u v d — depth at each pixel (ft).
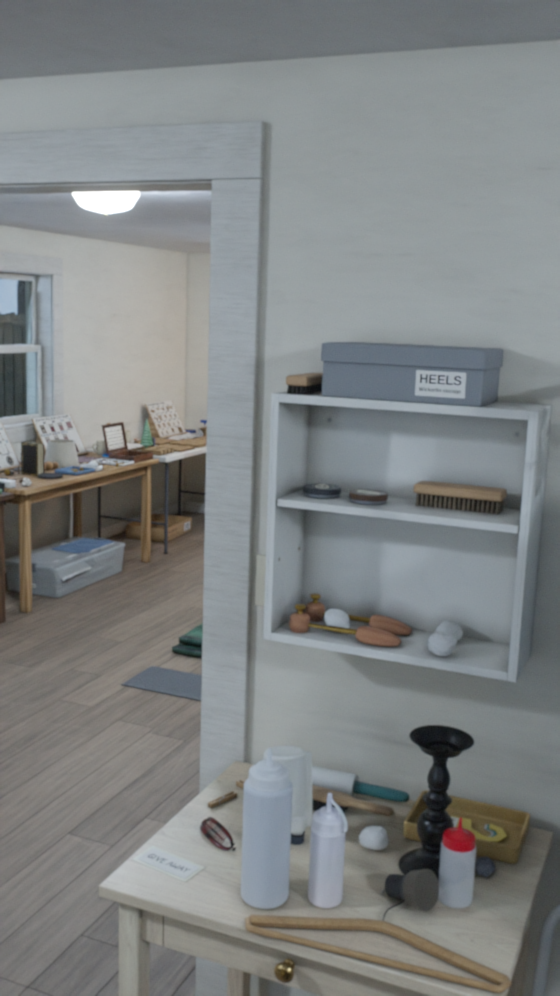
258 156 6.456
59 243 22.292
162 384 27.228
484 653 6.160
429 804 5.778
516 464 6.158
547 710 6.350
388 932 5.247
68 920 9.474
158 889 5.606
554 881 6.514
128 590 20.661
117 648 17.109
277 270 6.593
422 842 5.858
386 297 6.332
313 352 6.586
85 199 12.650
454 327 6.193
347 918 5.321
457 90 5.960
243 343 6.710
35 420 21.828
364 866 5.914
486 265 6.057
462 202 6.053
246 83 6.471
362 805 6.437
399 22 5.463
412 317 6.287
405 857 5.954
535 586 6.180
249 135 6.458
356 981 5.183
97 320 24.000
